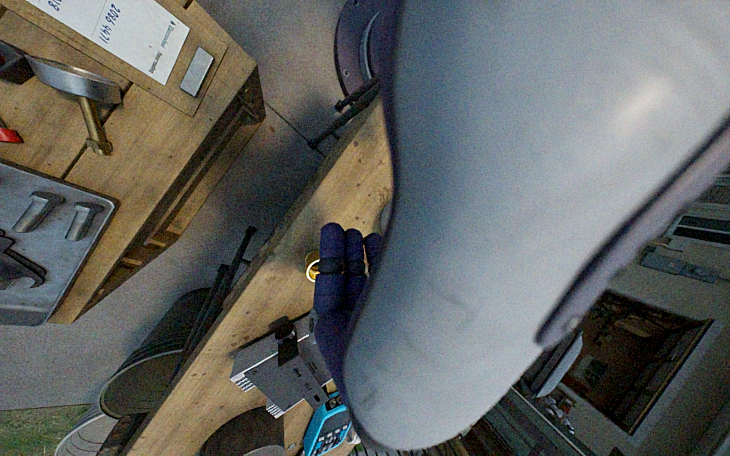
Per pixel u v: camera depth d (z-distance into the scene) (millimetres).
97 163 290
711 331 3282
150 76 283
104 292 387
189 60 297
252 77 357
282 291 219
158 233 600
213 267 804
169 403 199
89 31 246
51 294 313
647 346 6635
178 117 315
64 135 267
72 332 655
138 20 261
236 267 582
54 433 744
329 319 77
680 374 3283
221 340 203
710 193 4020
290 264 212
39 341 623
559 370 1378
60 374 679
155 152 316
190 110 317
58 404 707
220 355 209
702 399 3075
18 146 252
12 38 225
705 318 3388
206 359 202
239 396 242
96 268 330
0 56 211
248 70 337
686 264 3740
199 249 756
